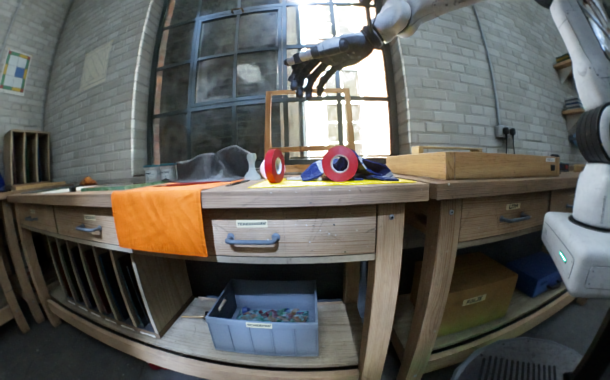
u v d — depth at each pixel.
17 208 0.520
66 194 0.457
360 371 0.559
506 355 0.399
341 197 0.440
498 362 0.388
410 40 0.978
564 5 0.133
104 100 1.037
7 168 0.638
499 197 0.474
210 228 0.495
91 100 1.034
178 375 0.650
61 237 0.521
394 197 0.438
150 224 0.450
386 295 0.502
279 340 0.646
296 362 0.619
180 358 0.591
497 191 0.432
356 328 0.788
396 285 0.499
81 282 0.662
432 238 0.514
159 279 0.742
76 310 0.634
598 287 0.100
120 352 0.669
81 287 0.654
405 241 1.084
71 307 0.635
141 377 0.570
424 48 0.983
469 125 1.017
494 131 1.012
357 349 0.665
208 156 0.881
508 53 0.953
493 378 0.339
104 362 0.561
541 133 0.998
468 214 0.481
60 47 0.983
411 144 1.037
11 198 0.474
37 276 0.585
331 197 0.440
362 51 0.451
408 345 0.575
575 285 0.135
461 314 0.629
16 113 0.722
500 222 0.481
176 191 0.446
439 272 0.494
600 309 0.384
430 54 0.982
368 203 0.440
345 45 0.441
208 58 1.161
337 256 0.497
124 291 0.640
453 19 0.950
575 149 0.991
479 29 0.947
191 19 1.129
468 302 0.623
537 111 0.984
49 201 0.462
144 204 0.445
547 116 0.981
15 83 0.634
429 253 0.525
